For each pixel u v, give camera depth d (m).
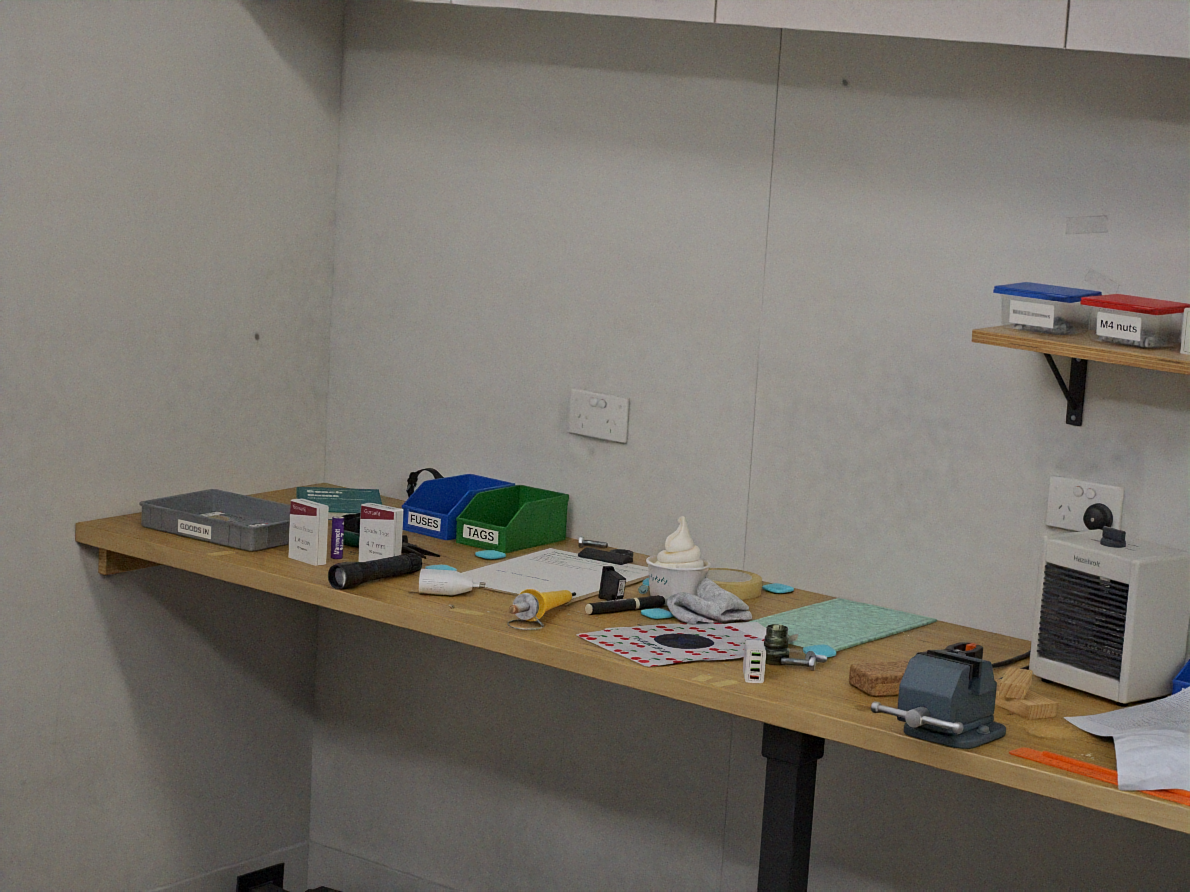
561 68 4.248
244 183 4.401
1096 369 3.718
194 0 4.250
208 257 4.363
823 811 4.083
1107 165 3.675
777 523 4.080
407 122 4.461
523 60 4.294
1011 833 3.880
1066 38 3.393
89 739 4.321
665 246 4.157
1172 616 3.505
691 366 4.150
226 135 4.352
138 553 4.136
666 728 4.255
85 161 4.124
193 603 4.460
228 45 4.324
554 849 4.427
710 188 4.093
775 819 3.497
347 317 4.593
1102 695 3.502
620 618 3.810
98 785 4.353
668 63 4.117
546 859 4.440
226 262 4.397
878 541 3.970
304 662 4.700
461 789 4.543
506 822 4.487
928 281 3.871
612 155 4.203
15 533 4.130
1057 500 3.767
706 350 4.129
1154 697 3.513
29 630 4.183
